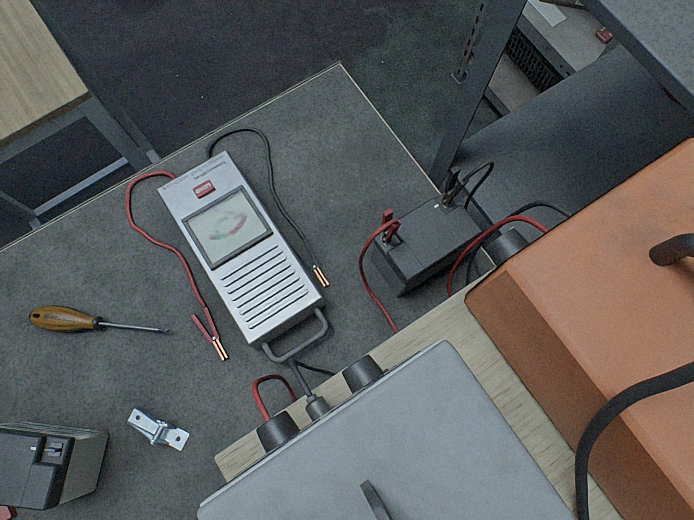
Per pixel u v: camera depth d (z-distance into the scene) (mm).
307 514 190
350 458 196
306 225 680
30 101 712
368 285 633
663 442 235
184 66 1765
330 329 639
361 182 699
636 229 266
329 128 724
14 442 500
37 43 740
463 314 364
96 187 1629
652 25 341
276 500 191
